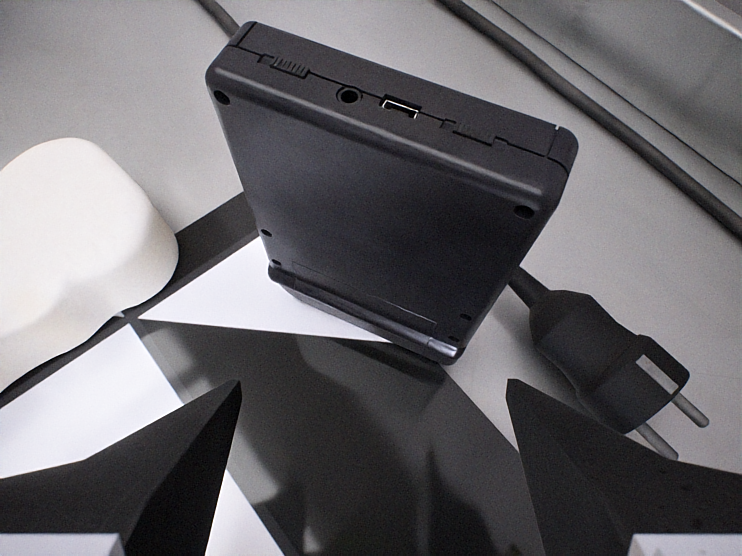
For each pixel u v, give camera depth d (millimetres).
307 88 108
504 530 186
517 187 99
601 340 190
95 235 192
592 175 256
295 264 183
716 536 67
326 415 202
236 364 210
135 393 205
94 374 208
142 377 208
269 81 109
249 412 202
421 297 160
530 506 189
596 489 78
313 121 108
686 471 83
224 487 191
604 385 183
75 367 209
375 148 106
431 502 189
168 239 218
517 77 284
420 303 164
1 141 261
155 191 249
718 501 75
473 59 289
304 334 216
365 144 106
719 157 254
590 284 231
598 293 229
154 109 271
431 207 115
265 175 136
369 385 207
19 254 189
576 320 193
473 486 192
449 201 110
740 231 238
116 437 198
